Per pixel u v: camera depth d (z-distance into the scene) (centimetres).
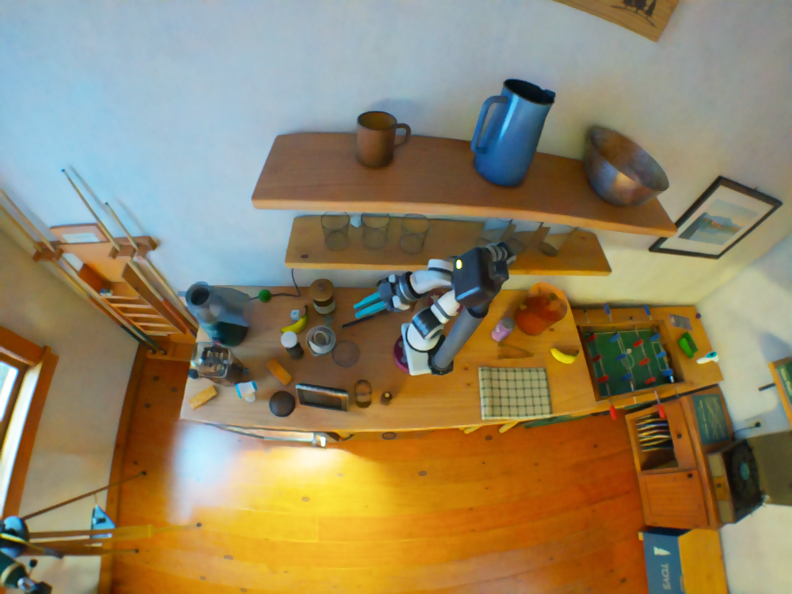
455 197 61.7
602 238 110.5
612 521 159.7
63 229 83.2
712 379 144.5
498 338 123.5
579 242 102.2
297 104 63.7
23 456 78.7
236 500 151.9
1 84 38.0
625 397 129.1
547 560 146.9
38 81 41.6
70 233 85.7
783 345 107.8
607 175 60.6
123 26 39.5
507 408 111.6
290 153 64.8
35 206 73.0
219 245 104.7
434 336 94.9
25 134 51.0
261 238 103.5
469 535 155.6
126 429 157.3
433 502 165.6
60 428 105.0
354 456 176.5
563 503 167.4
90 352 135.1
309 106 64.5
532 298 118.6
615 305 165.8
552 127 70.4
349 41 52.3
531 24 48.8
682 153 72.8
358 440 182.1
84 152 61.9
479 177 66.4
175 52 47.6
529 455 184.7
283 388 107.9
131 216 86.5
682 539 119.0
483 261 55.4
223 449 166.9
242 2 42.4
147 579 113.1
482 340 126.7
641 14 41.5
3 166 56.2
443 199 61.0
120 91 51.2
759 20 35.3
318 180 60.6
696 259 125.2
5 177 59.6
